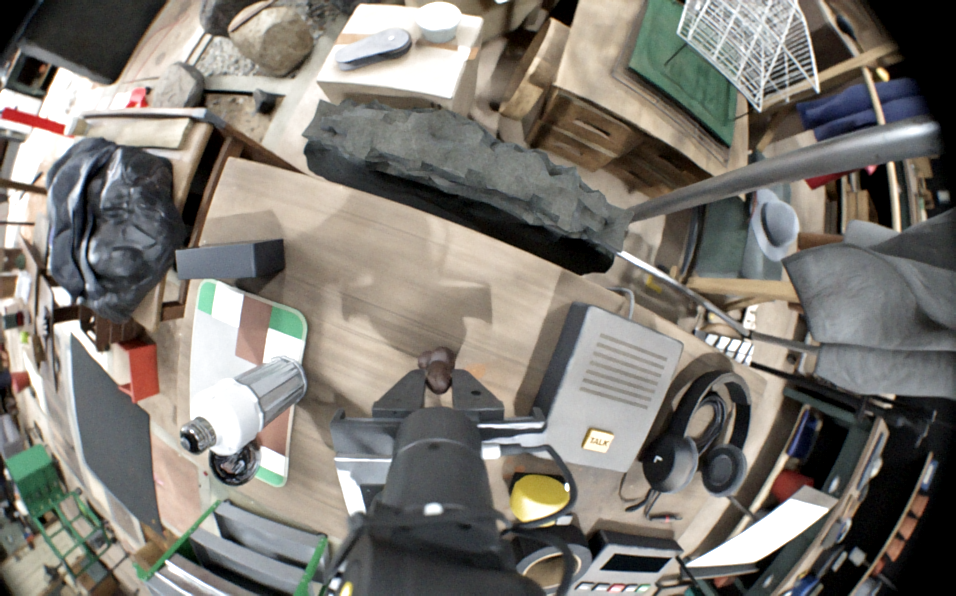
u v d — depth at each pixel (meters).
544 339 0.326
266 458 0.345
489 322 0.324
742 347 0.620
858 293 0.187
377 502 0.111
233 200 0.306
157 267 0.524
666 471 0.282
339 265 0.317
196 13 0.905
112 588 1.504
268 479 0.350
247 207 0.308
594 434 0.277
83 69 0.605
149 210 0.457
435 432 0.166
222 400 0.196
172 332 1.195
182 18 0.902
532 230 0.433
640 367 0.274
